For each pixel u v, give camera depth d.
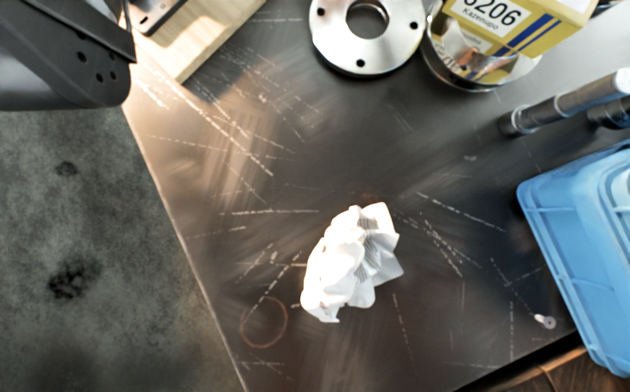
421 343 0.323
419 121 0.342
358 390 0.320
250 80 0.346
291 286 0.328
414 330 0.324
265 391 0.320
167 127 0.342
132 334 0.926
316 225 0.333
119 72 0.167
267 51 0.349
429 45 0.343
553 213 0.294
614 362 0.293
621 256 0.235
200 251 0.331
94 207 0.956
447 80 0.339
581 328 0.312
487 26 0.293
